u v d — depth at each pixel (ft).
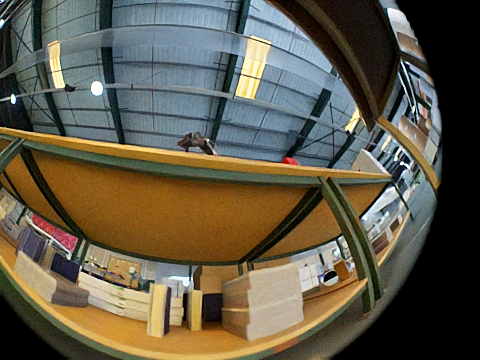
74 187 2.161
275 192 2.099
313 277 2.510
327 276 1.577
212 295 1.835
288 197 2.196
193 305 1.176
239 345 0.384
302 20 0.913
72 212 2.791
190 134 3.460
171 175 1.657
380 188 2.635
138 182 1.974
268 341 0.335
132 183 1.991
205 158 1.738
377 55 0.781
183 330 0.864
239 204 2.237
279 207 2.351
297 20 0.936
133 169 1.619
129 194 2.138
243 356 0.256
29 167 1.842
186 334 0.721
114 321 0.659
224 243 3.179
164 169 1.671
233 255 3.830
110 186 2.057
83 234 3.506
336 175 1.960
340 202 1.575
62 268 1.342
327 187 1.702
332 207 1.479
